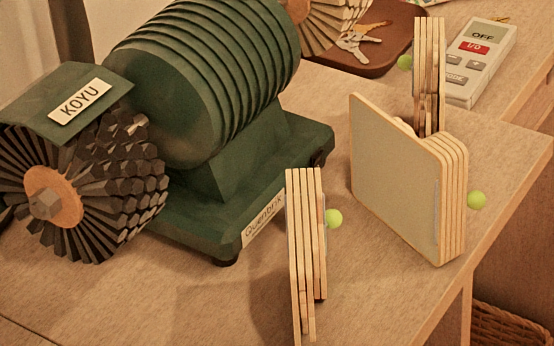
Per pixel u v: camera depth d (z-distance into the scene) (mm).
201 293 897
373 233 941
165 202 931
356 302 878
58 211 810
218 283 905
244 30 904
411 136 867
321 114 1081
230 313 877
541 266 1745
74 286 913
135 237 956
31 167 818
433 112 976
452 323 1300
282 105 1097
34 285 917
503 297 1824
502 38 1233
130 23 1143
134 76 873
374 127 908
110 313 886
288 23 939
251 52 903
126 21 1137
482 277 1828
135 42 884
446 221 876
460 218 884
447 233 883
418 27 993
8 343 867
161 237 954
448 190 860
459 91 1155
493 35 1239
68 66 833
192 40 882
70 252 839
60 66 837
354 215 960
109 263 932
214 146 881
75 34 1001
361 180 957
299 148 977
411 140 868
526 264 1761
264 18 921
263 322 867
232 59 888
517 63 1231
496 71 1221
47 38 1043
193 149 882
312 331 786
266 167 959
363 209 966
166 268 923
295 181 833
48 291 910
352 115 931
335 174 1006
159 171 815
